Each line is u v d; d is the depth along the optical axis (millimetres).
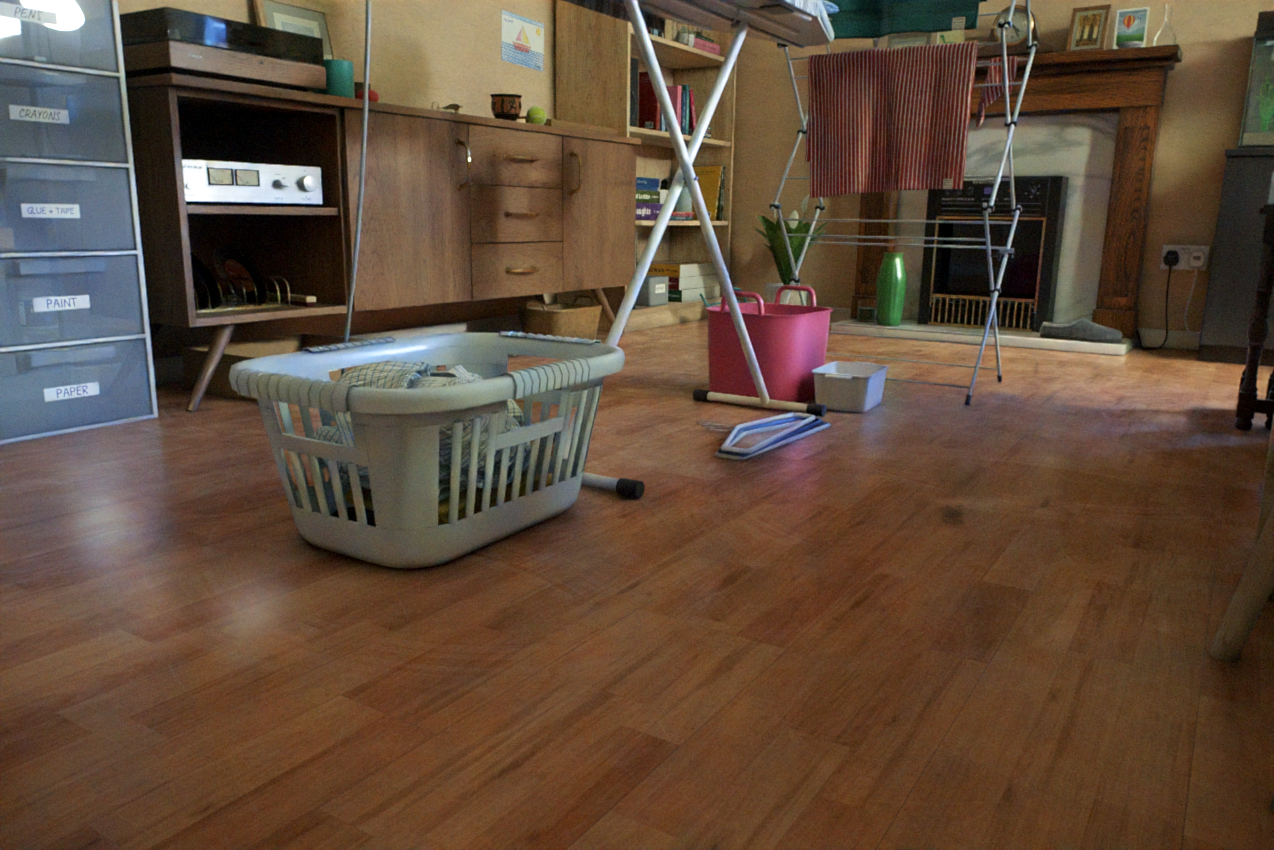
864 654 1024
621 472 1736
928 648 1040
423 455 1168
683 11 1984
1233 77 3328
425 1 3160
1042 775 805
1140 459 1887
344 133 2406
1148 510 1553
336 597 1155
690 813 746
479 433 1215
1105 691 951
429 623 1085
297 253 2569
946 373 2915
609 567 1266
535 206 3070
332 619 1092
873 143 2497
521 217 3019
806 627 1089
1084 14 3462
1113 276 3530
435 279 2735
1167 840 722
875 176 2521
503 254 2969
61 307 1935
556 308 3621
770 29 2160
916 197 3966
